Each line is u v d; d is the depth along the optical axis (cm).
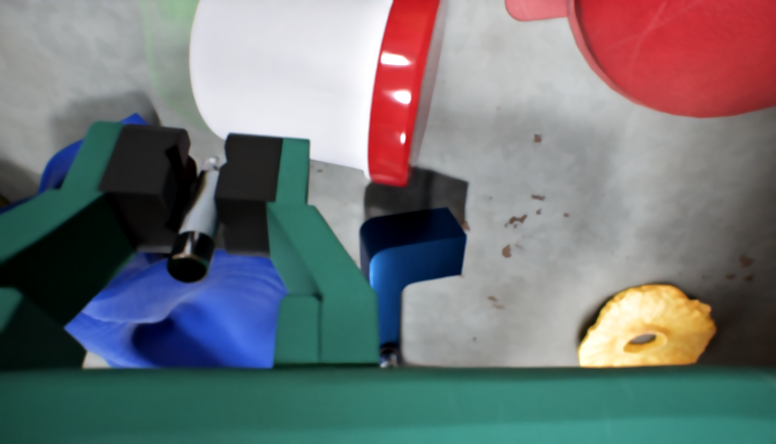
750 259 23.3
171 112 22.1
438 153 21.8
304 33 13.4
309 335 6.0
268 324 30.5
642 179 21.4
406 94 13.1
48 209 6.4
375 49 13.0
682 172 20.9
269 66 13.7
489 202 23.1
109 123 7.6
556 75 19.1
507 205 23.1
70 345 6.7
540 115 20.2
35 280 6.4
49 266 6.5
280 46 13.5
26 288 6.4
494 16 18.0
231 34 13.6
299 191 7.5
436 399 5.1
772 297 24.6
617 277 25.0
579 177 21.7
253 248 8.4
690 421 5.5
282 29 13.5
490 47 18.7
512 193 22.6
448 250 21.7
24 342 5.7
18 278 6.2
